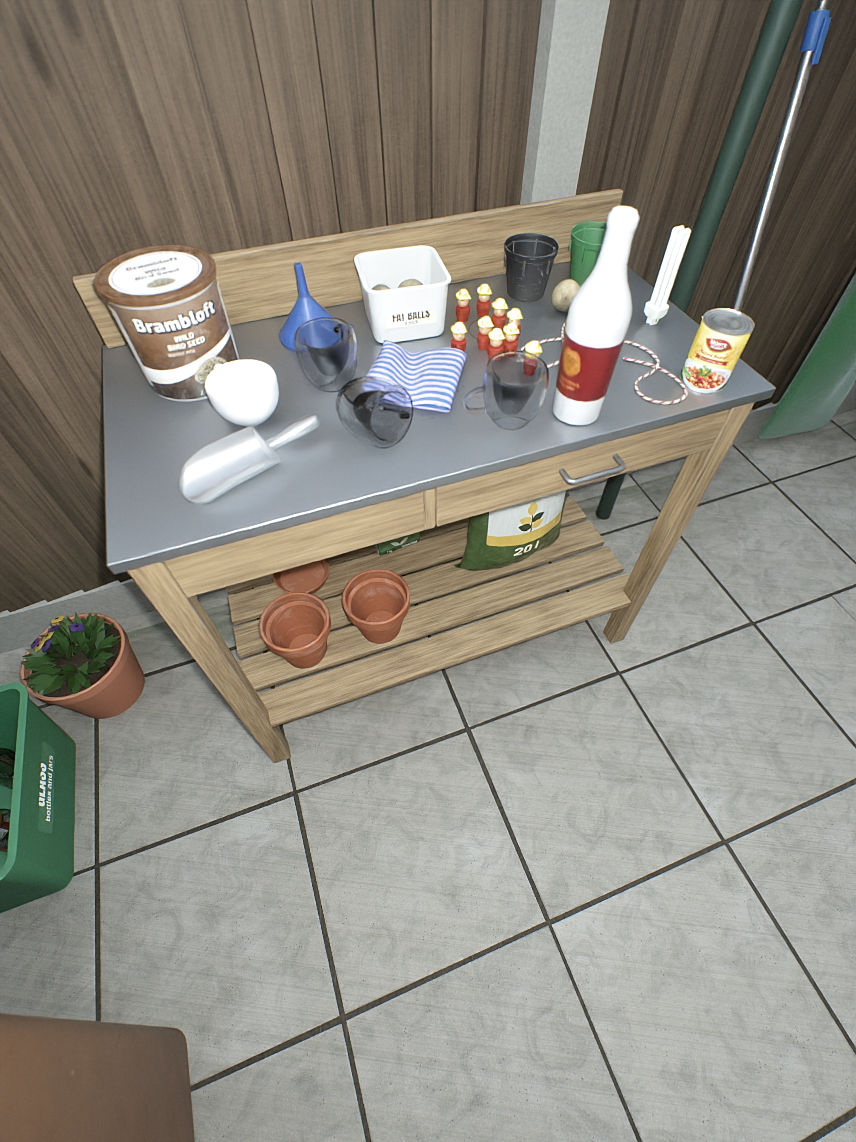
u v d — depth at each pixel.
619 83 1.044
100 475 1.275
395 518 0.847
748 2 1.014
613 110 1.077
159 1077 0.886
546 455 0.830
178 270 0.800
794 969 1.140
